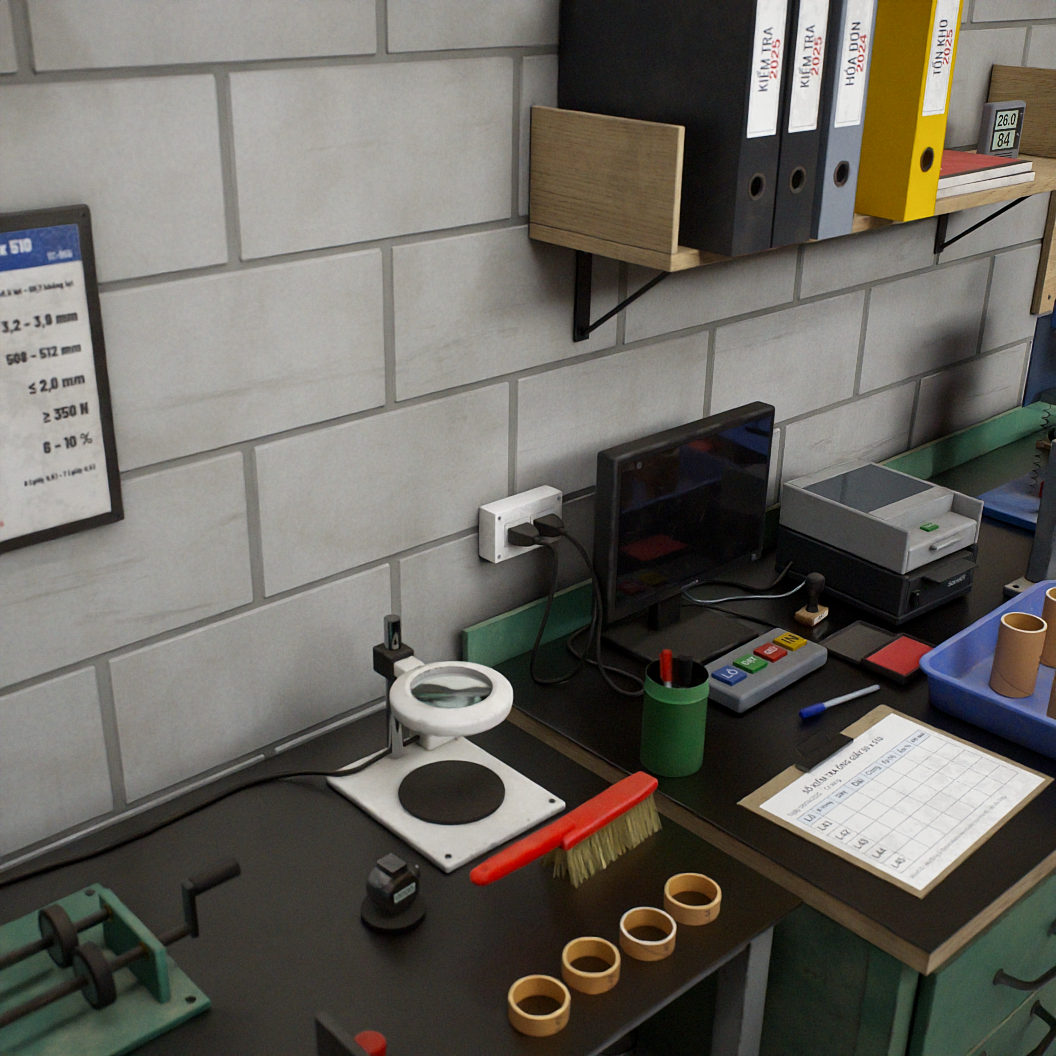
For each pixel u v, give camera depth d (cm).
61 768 147.4
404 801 154.6
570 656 190.0
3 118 121.5
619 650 191.8
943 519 204.5
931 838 152.3
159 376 140.4
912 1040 147.1
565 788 160.6
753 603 206.0
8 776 143.2
